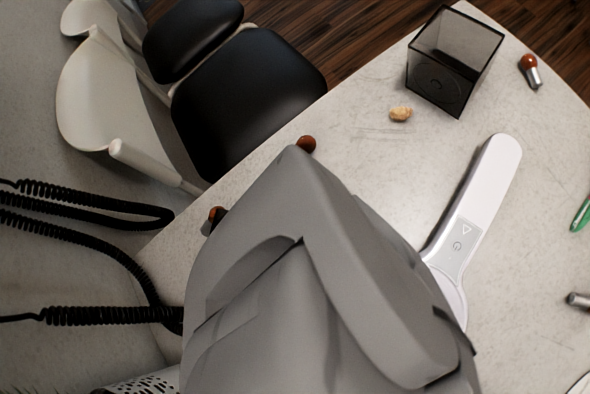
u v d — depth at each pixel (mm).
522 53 255
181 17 864
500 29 269
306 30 1258
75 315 173
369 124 308
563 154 222
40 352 195
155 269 371
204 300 95
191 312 99
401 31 1086
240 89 680
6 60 344
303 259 65
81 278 306
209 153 692
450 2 1029
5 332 172
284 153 109
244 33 751
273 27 1335
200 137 712
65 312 173
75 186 391
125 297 356
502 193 210
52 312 158
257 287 69
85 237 297
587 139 211
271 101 647
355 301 53
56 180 357
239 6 824
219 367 54
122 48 716
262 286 66
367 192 294
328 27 1219
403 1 1113
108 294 331
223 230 114
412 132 289
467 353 64
